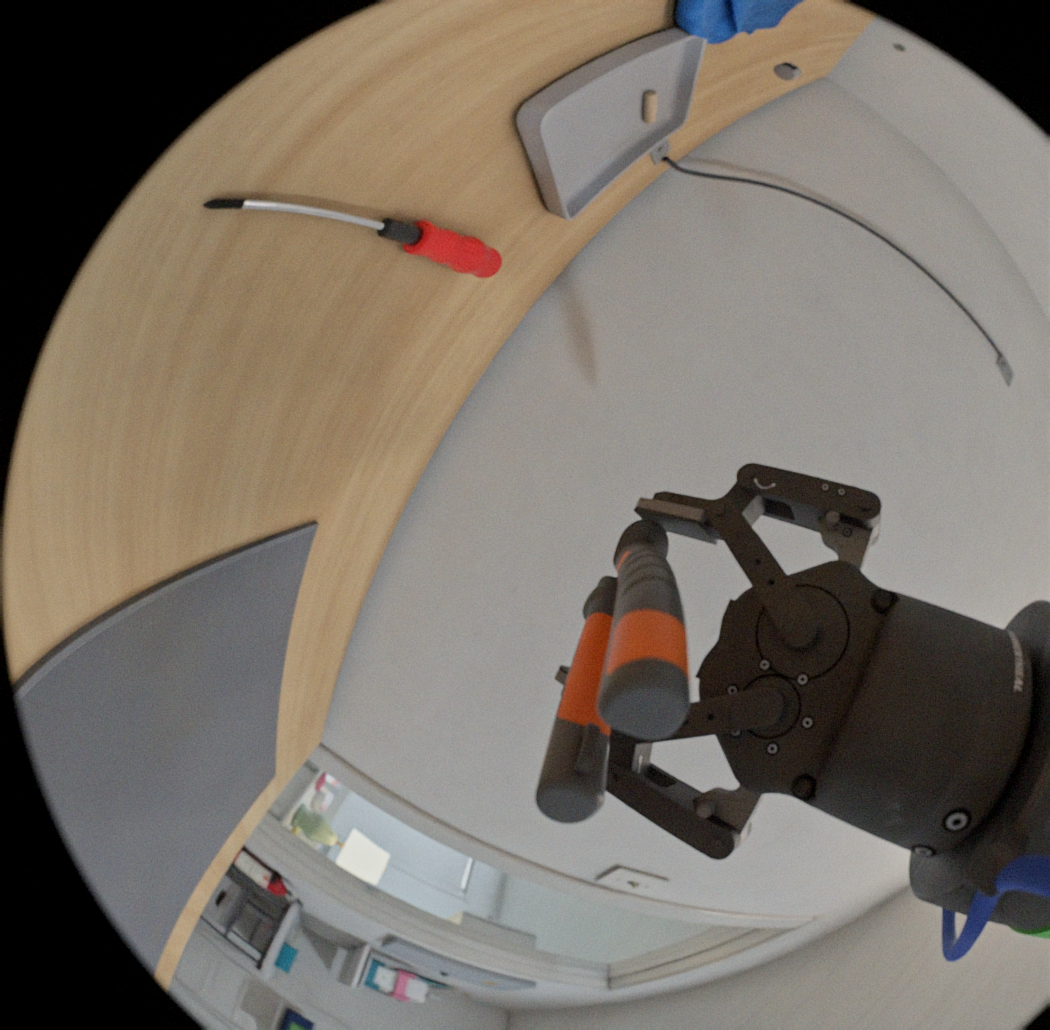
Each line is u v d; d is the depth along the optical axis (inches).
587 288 10.38
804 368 11.15
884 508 12.71
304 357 3.84
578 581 13.60
